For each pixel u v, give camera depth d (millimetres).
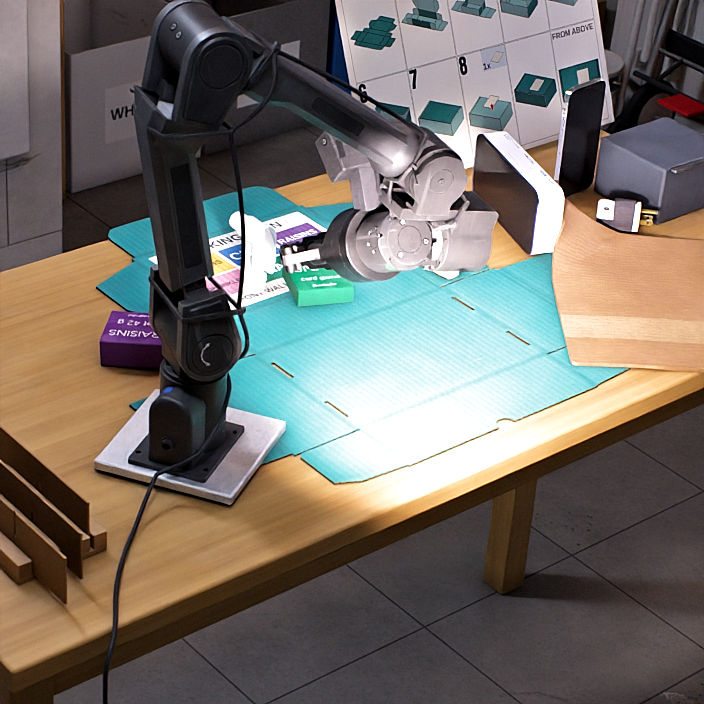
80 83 3941
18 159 3570
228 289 2227
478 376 2106
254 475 1931
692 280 2314
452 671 2874
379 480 1938
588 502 3254
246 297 2214
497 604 3012
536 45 2559
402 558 3093
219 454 1923
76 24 4393
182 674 2830
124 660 1832
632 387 2114
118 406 2017
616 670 2900
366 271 1967
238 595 1897
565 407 2071
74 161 4019
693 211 2470
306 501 1900
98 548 1808
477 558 3106
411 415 2034
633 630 2981
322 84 1787
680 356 2165
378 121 1833
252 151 4273
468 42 2489
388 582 3040
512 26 2531
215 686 2813
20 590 1758
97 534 1799
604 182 2479
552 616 2996
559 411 2064
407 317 2200
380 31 2403
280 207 2402
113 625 1722
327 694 2814
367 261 1950
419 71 2445
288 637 2914
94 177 4071
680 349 2178
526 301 2248
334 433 1996
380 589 3024
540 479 3300
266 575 1826
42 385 2041
